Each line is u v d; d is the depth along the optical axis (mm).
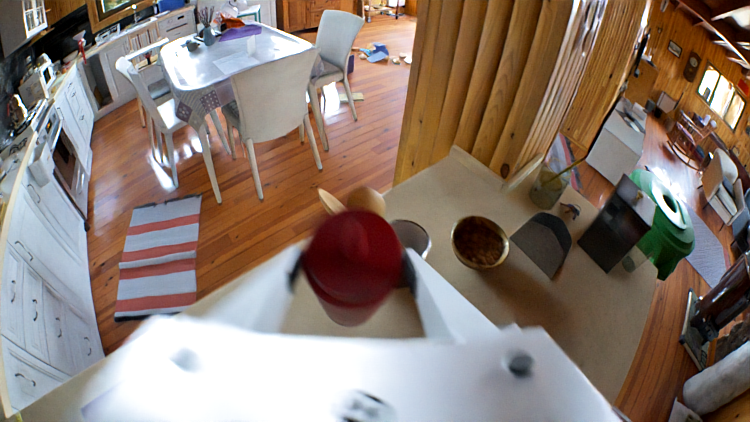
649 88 2505
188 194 1789
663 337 1193
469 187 683
